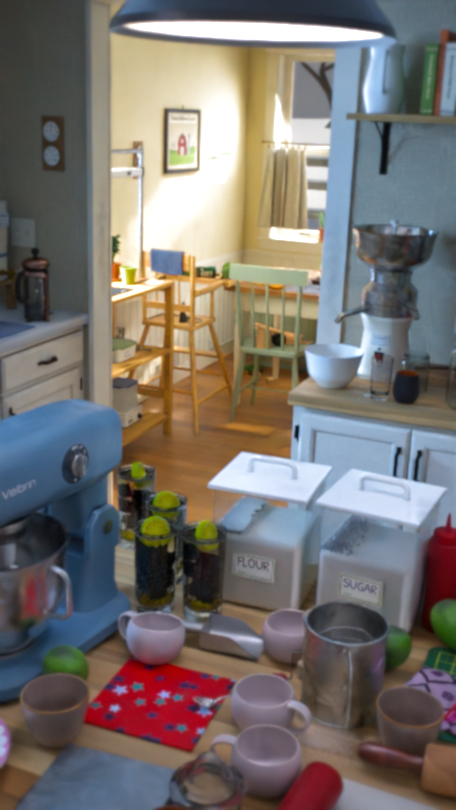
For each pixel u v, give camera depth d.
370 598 1.504
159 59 5.330
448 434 2.749
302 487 1.554
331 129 3.207
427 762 1.162
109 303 3.893
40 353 3.537
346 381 2.902
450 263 3.184
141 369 5.705
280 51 6.404
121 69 4.964
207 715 1.308
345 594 1.523
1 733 1.231
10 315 3.720
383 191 3.208
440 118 2.862
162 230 5.685
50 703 1.282
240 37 1.216
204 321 5.293
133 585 1.669
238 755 1.148
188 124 5.772
